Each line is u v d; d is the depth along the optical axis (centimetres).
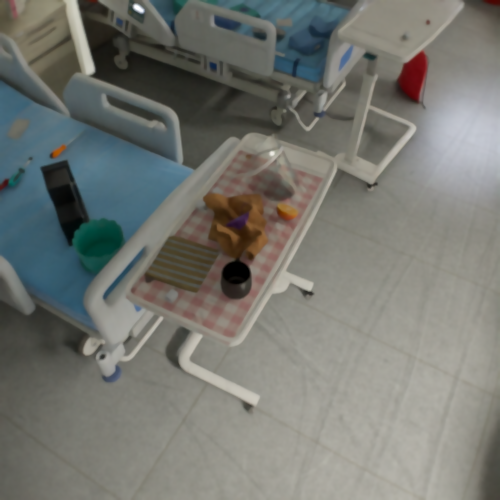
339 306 251.3
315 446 206.5
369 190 306.3
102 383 220.7
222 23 303.7
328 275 263.7
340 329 242.7
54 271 183.4
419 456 205.1
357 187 309.0
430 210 298.2
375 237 282.6
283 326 242.5
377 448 206.9
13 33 269.4
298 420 213.2
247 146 191.4
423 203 301.8
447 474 200.3
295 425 211.8
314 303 251.8
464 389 225.1
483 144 341.5
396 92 378.6
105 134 236.1
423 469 201.6
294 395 220.3
